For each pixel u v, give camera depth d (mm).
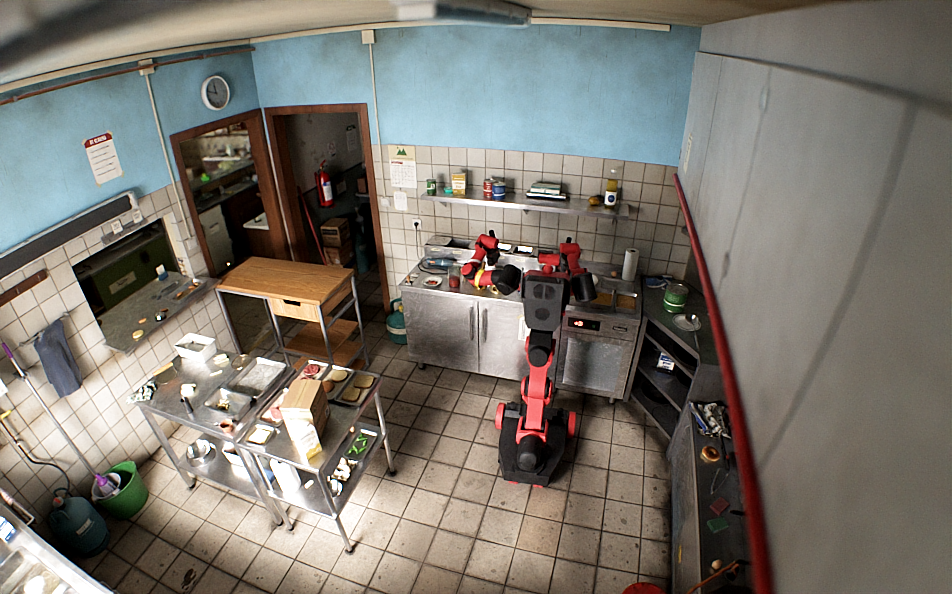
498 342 3535
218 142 7939
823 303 701
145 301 3104
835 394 617
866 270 570
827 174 718
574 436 3373
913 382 432
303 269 3545
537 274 2533
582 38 2783
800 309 794
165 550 2500
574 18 2725
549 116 3139
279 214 4261
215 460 2820
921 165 442
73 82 2058
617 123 3028
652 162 3102
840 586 481
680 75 2728
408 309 3615
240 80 3419
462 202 3421
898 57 500
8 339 2008
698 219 1916
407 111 3407
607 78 2881
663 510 2803
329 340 3610
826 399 643
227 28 1827
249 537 2640
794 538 645
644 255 3502
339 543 2644
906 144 473
